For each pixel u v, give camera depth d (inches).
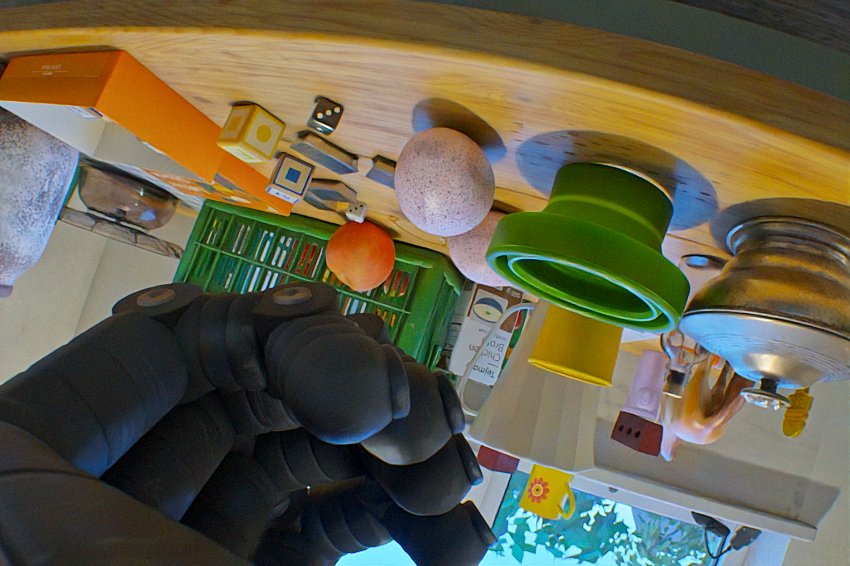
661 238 11.14
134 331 2.35
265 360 2.54
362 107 12.39
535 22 8.74
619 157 10.43
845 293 8.66
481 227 15.70
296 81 11.99
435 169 10.73
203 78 13.35
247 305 2.64
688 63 7.95
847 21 30.27
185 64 12.69
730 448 33.93
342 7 9.78
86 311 49.44
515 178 13.59
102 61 12.87
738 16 35.78
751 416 34.04
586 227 9.73
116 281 49.18
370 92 11.46
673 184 10.59
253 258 28.23
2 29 13.58
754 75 7.64
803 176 8.09
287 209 24.13
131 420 2.14
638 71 8.11
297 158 18.10
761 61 9.76
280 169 17.80
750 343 9.68
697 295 10.82
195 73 13.14
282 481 3.62
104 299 49.11
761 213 10.09
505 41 8.77
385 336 3.19
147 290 2.86
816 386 33.20
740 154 8.41
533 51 8.61
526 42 8.68
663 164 9.96
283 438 3.59
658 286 9.64
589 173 10.99
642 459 35.31
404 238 25.25
